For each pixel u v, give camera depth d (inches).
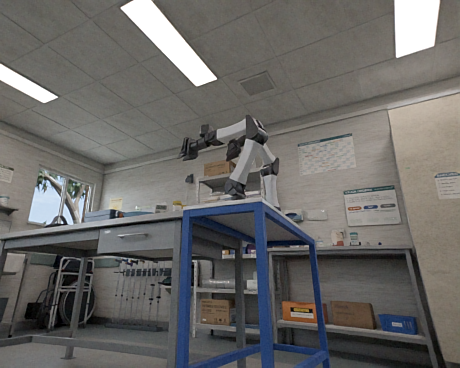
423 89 137.93
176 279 55.35
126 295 188.24
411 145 112.60
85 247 101.66
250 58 123.99
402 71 131.03
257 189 163.35
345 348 125.71
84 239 71.08
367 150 141.63
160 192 197.45
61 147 204.66
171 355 51.89
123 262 196.80
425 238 103.43
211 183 170.13
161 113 163.29
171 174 196.96
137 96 149.86
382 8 103.81
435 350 113.94
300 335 134.61
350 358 113.74
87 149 208.30
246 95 146.64
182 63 126.75
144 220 61.55
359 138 144.79
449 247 100.15
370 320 111.17
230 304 141.13
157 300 167.95
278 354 111.21
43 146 194.39
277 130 167.11
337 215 140.16
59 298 185.37
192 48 118.90
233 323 136.05
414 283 104.88
